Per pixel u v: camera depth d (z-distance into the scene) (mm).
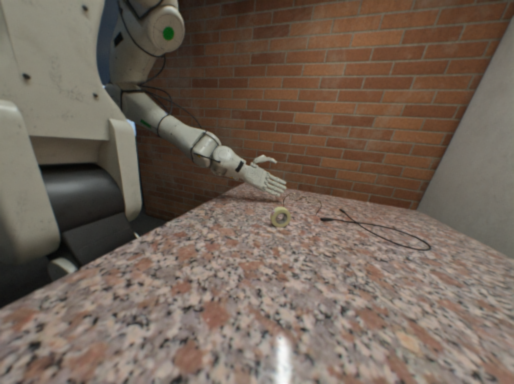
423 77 889
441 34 825
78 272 241
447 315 237
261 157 598
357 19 905
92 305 198
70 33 224
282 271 287
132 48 406
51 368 143
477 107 818
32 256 248
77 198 278
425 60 868
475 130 804
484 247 464
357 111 1024
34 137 232
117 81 463
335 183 1187
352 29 923
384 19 872
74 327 174
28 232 228
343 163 1133
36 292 206
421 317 229
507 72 719
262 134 1250
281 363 163
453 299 267
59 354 152
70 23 222
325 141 1128
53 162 278
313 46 999
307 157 1196
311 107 1096
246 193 735
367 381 157
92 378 140
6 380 134
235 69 1177
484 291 293
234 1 1060
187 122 1423
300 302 232
